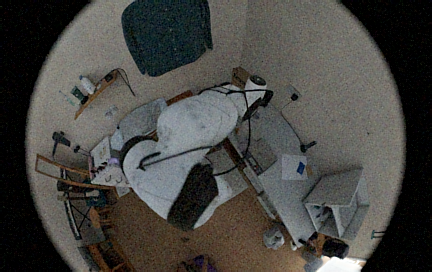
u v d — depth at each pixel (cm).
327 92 47.8
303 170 81.1
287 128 94.5
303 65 52.9
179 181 14.3
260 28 58.0
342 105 41.0
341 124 47.3
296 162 83.8
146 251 109.7
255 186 143.2
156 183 14.1
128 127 80.1
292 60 58.0
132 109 89.0
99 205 103.8
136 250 107.8
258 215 133.1
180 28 46.7
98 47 26.9
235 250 116.0
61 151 45.1
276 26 46.3
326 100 51.6
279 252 108.5
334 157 62.0
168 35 47.6
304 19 25.5
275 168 82.9
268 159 82.1
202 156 18.6
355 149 40.2
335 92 41.9
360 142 34.7
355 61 16.2
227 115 20.6
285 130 93.8
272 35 55.4
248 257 110.3
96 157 77.5
